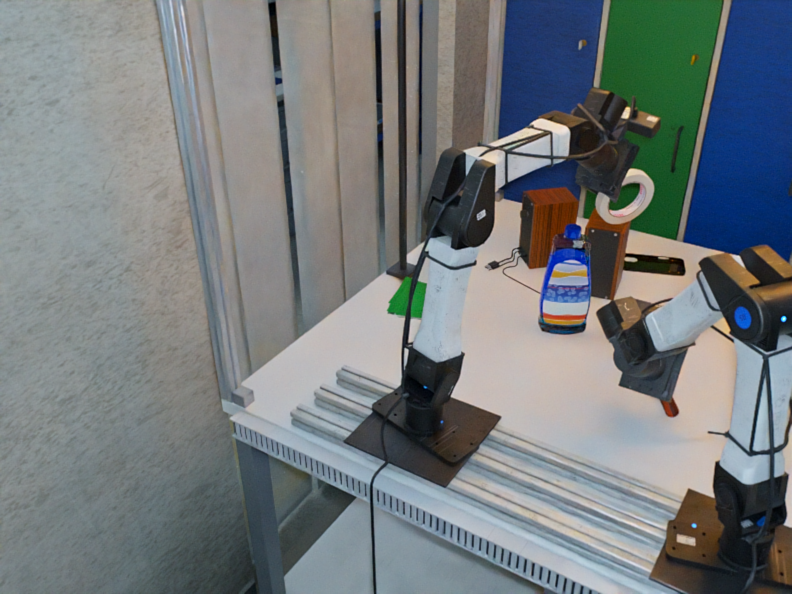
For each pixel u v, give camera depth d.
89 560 1.455
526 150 1.183
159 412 1.509
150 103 1.287
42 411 1.268
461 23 2.124
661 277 1.828
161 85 1.296
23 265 1.165
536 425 1.395
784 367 0.953
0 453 1.221
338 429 1.346
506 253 1.934
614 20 2.105
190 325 1.518
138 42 1.233
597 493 1.256
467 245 1.152
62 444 1.323
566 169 2.378
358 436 1.321
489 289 1.790
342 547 1.911
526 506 1.194
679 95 2.105
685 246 1.956
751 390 0.980
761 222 2.144
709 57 2.022
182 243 1.438
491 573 1.842
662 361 1.289
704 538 1.118
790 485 1.266
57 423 1.302
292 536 2.239
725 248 2.230
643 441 1.357
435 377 1.245
